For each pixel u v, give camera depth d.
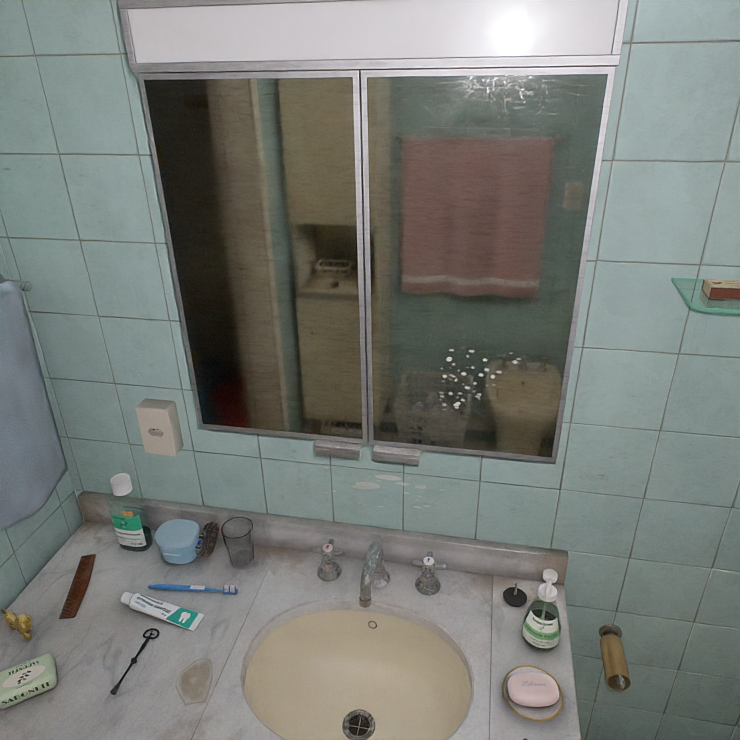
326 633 1.257
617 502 1.156
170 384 1.235
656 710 1.393
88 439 1.352
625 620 1.287
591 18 0.687
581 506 1.176
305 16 0.742
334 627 1.255
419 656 1.222
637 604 1.261
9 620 1.163
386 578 1.258
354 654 1.261
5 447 1.097
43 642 1.147
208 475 1.329
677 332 0.985
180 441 1.287
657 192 0.896
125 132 1.011
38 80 1.000
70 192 1.081
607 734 1.463
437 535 1.275
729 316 0.958
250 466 1.294
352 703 1.200
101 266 1.139
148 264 1.117
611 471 1.128
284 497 1.315
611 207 0.918
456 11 0.709
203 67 0.791
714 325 0.969
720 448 1.064
